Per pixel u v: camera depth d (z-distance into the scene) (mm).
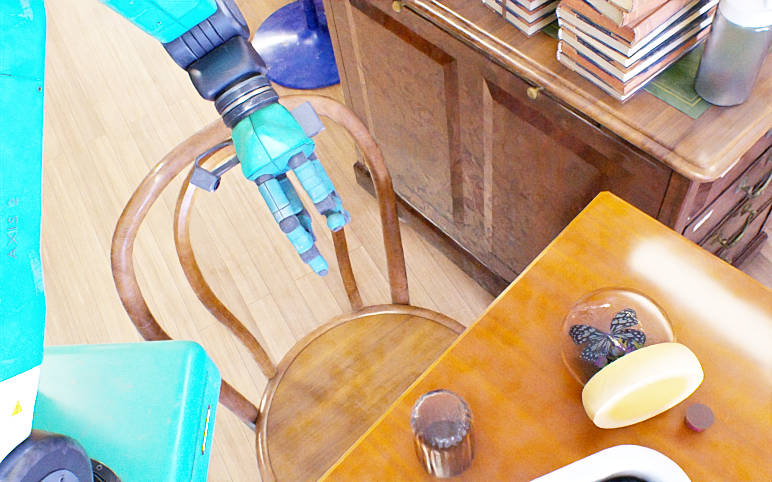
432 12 1191
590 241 950
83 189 2085
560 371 860
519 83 1171
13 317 470
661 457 721
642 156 1055
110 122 2219
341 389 1183
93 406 671
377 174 1083
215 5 694
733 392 825
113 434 654
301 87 2204
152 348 698
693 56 1065
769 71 1034
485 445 822
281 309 1806
